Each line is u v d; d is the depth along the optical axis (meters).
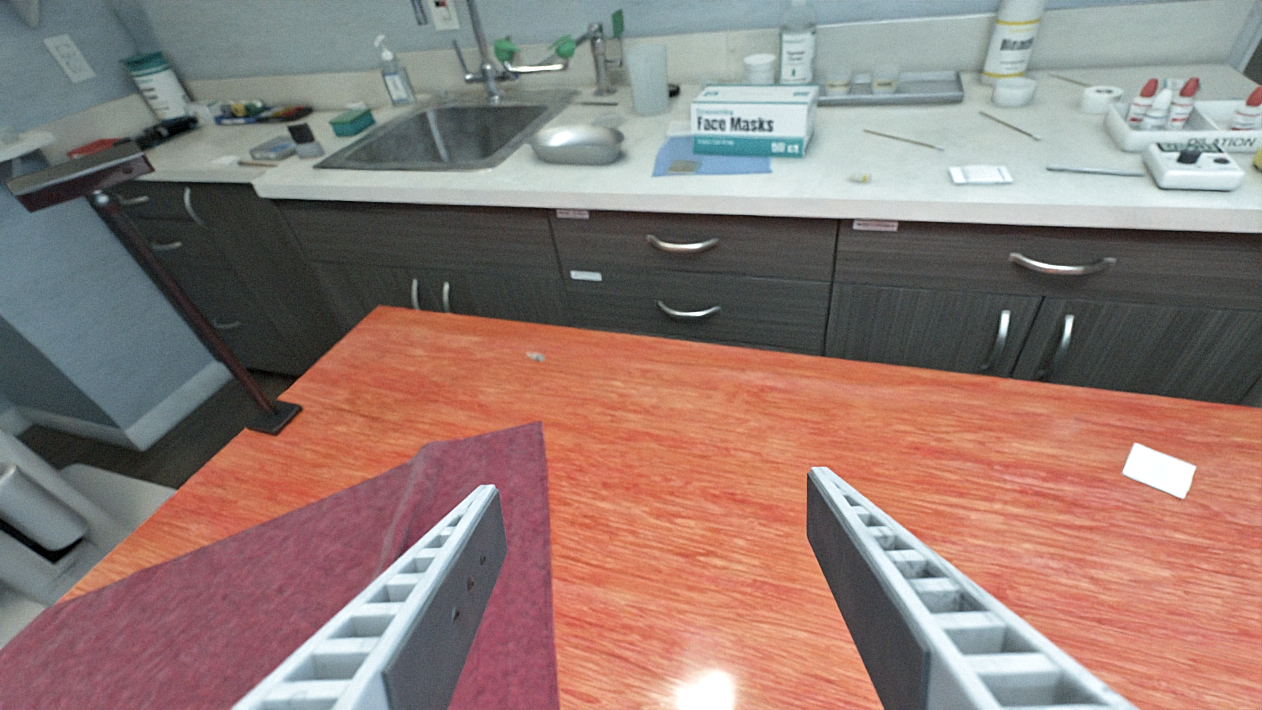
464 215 1.086
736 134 0.942
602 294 1.107
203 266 1.732
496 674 0.560
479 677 0.560
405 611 0.095
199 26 1.675
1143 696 0.484
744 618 0.575
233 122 1.714
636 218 0.969
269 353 1.956
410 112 1.421
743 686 0.529
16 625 1.453
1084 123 0.897
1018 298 0.852
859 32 1.157
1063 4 1.048
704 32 1.255
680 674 0.543
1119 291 0.800
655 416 0.802
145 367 1.931
